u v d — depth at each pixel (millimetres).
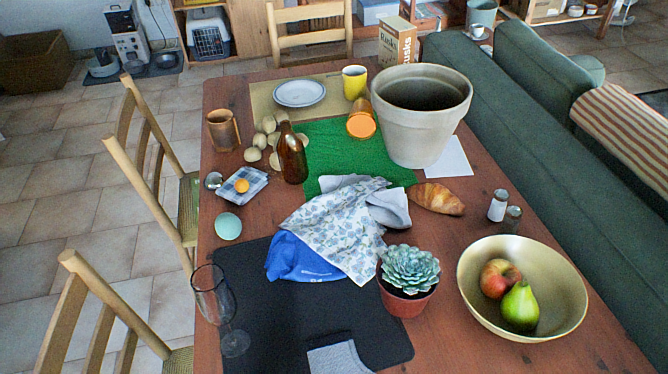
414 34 1439
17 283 1857
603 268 927
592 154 1122
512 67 1481
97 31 3350
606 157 1128
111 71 3210
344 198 1047
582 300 771
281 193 1110
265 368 772
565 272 827
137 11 3315
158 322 1689
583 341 785
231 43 3422
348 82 1369
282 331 823
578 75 1245
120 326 1683
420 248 959
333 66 1606
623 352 767
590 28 3477
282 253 933
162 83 3109
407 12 3626
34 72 2982
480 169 1145
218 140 1216
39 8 3163
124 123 1263
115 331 1668
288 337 814
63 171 2411
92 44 3405
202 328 837
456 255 940
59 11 3203
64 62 3193
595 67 1865
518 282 766
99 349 861
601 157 1147
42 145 2604
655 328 816
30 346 1637
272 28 1814
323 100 1428
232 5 2960
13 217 2157
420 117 981
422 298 761
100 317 887
